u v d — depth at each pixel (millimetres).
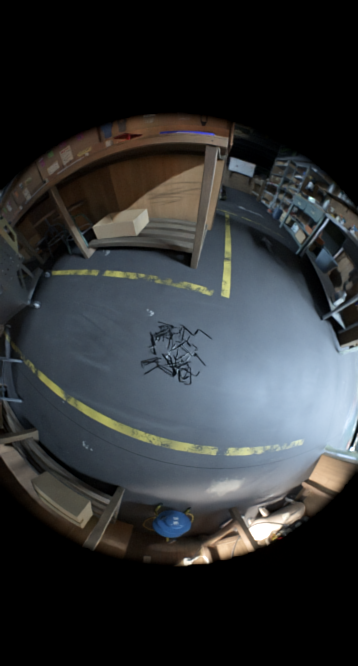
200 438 478
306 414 460
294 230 943
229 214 1064
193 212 745
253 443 451
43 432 425
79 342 602
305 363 559
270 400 514
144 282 698
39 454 287
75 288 707
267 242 901
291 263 831
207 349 593
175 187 533
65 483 246
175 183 495
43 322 642
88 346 596
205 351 590
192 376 560
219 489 363
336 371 517
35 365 555
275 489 277
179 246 662
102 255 792
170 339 602
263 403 513
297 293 714
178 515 242
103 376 556
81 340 605
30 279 641
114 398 529
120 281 705
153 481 397
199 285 691
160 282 697
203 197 294
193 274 714
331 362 545
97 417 498
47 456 313
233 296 675
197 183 465
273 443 435
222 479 390
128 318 636
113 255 783
